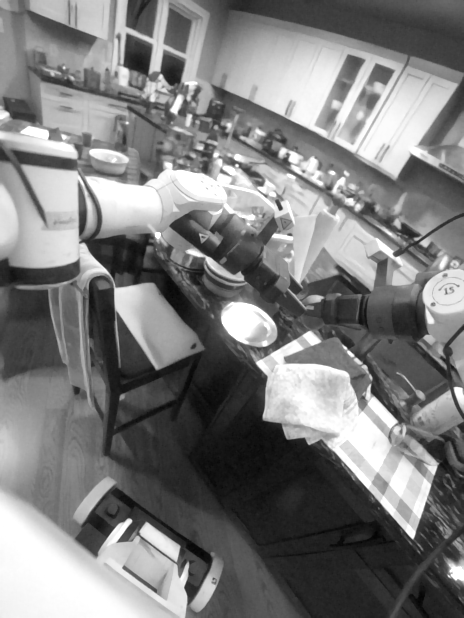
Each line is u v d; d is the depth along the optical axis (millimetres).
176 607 336
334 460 550
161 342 947
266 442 757
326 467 606
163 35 3085
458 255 2624
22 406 1150
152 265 2263
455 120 2287
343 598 712
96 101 2729
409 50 2340
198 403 1451
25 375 1250
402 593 180
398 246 2538
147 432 1315
